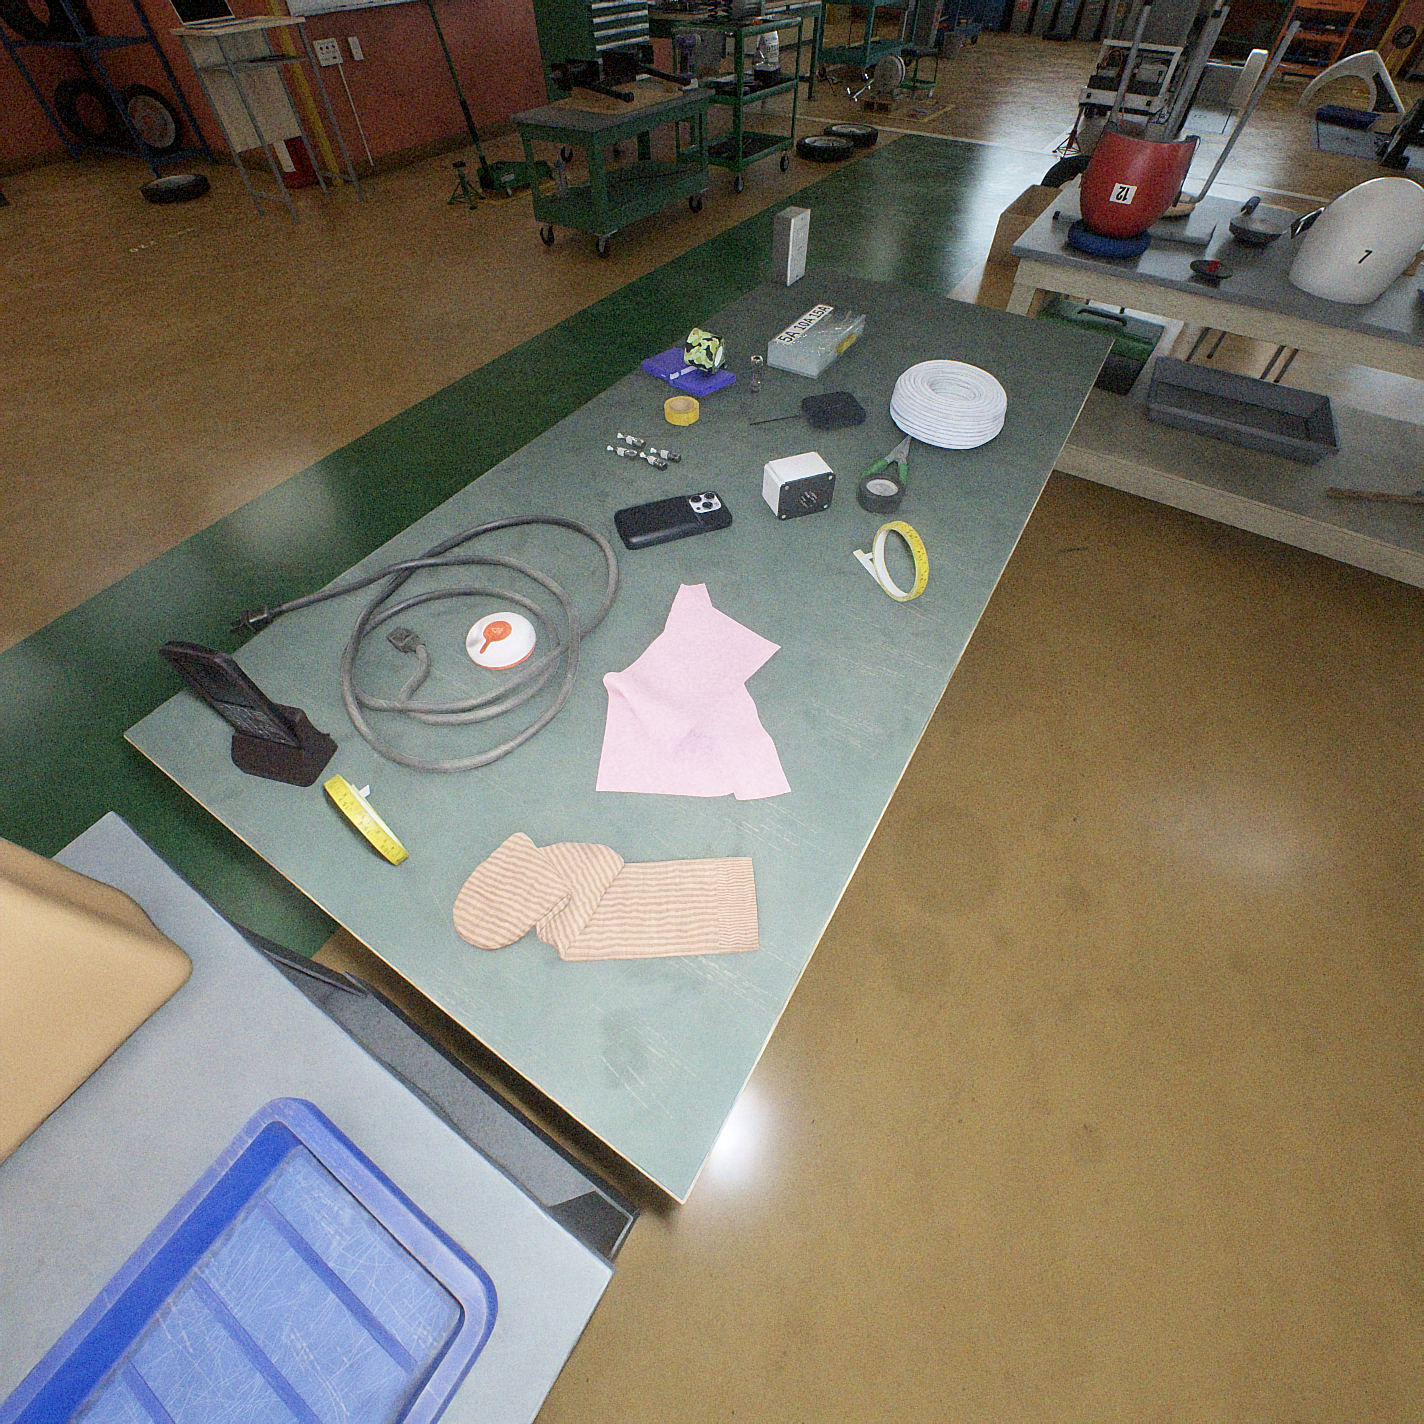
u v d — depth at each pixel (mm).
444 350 2857
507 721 624
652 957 488
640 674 648
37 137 5152
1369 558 1709
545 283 3331
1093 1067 1122
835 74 7348
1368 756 1519
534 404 2547
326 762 592
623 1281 949
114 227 4106
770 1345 904
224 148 4910
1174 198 1494
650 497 846
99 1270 406
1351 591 1879
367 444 2377
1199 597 1861
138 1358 378
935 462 896
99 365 2834
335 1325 390
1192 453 1916
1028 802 1450
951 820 1423
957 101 6383
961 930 1274
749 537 795
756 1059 448
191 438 2426
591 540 792
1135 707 1613
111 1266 407
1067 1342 900
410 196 4356
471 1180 441
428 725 621
